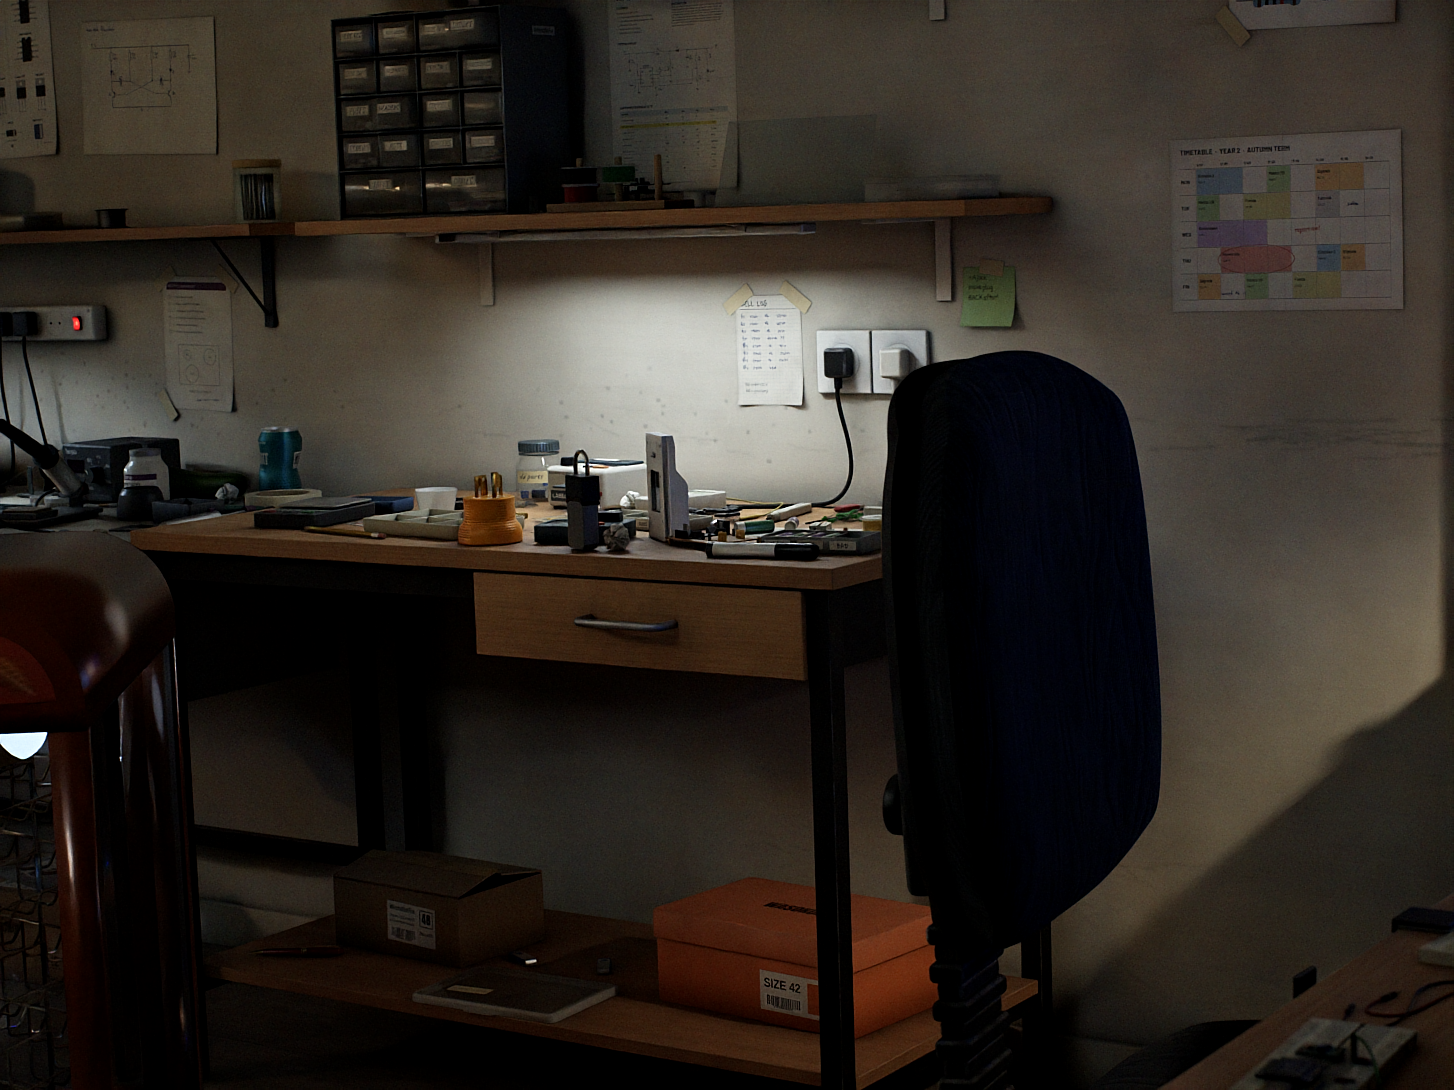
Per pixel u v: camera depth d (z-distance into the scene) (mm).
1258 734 3398
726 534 3246
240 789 4397
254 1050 3877
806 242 3680
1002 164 3502
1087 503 2128
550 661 4011
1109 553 2160
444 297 4041
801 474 3729
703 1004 3456
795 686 3775
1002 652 1915
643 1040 3335
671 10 3756
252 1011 4070
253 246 4242
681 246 3794
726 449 3793
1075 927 3575
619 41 3810
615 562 3208
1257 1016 3444
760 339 3738
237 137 4234
